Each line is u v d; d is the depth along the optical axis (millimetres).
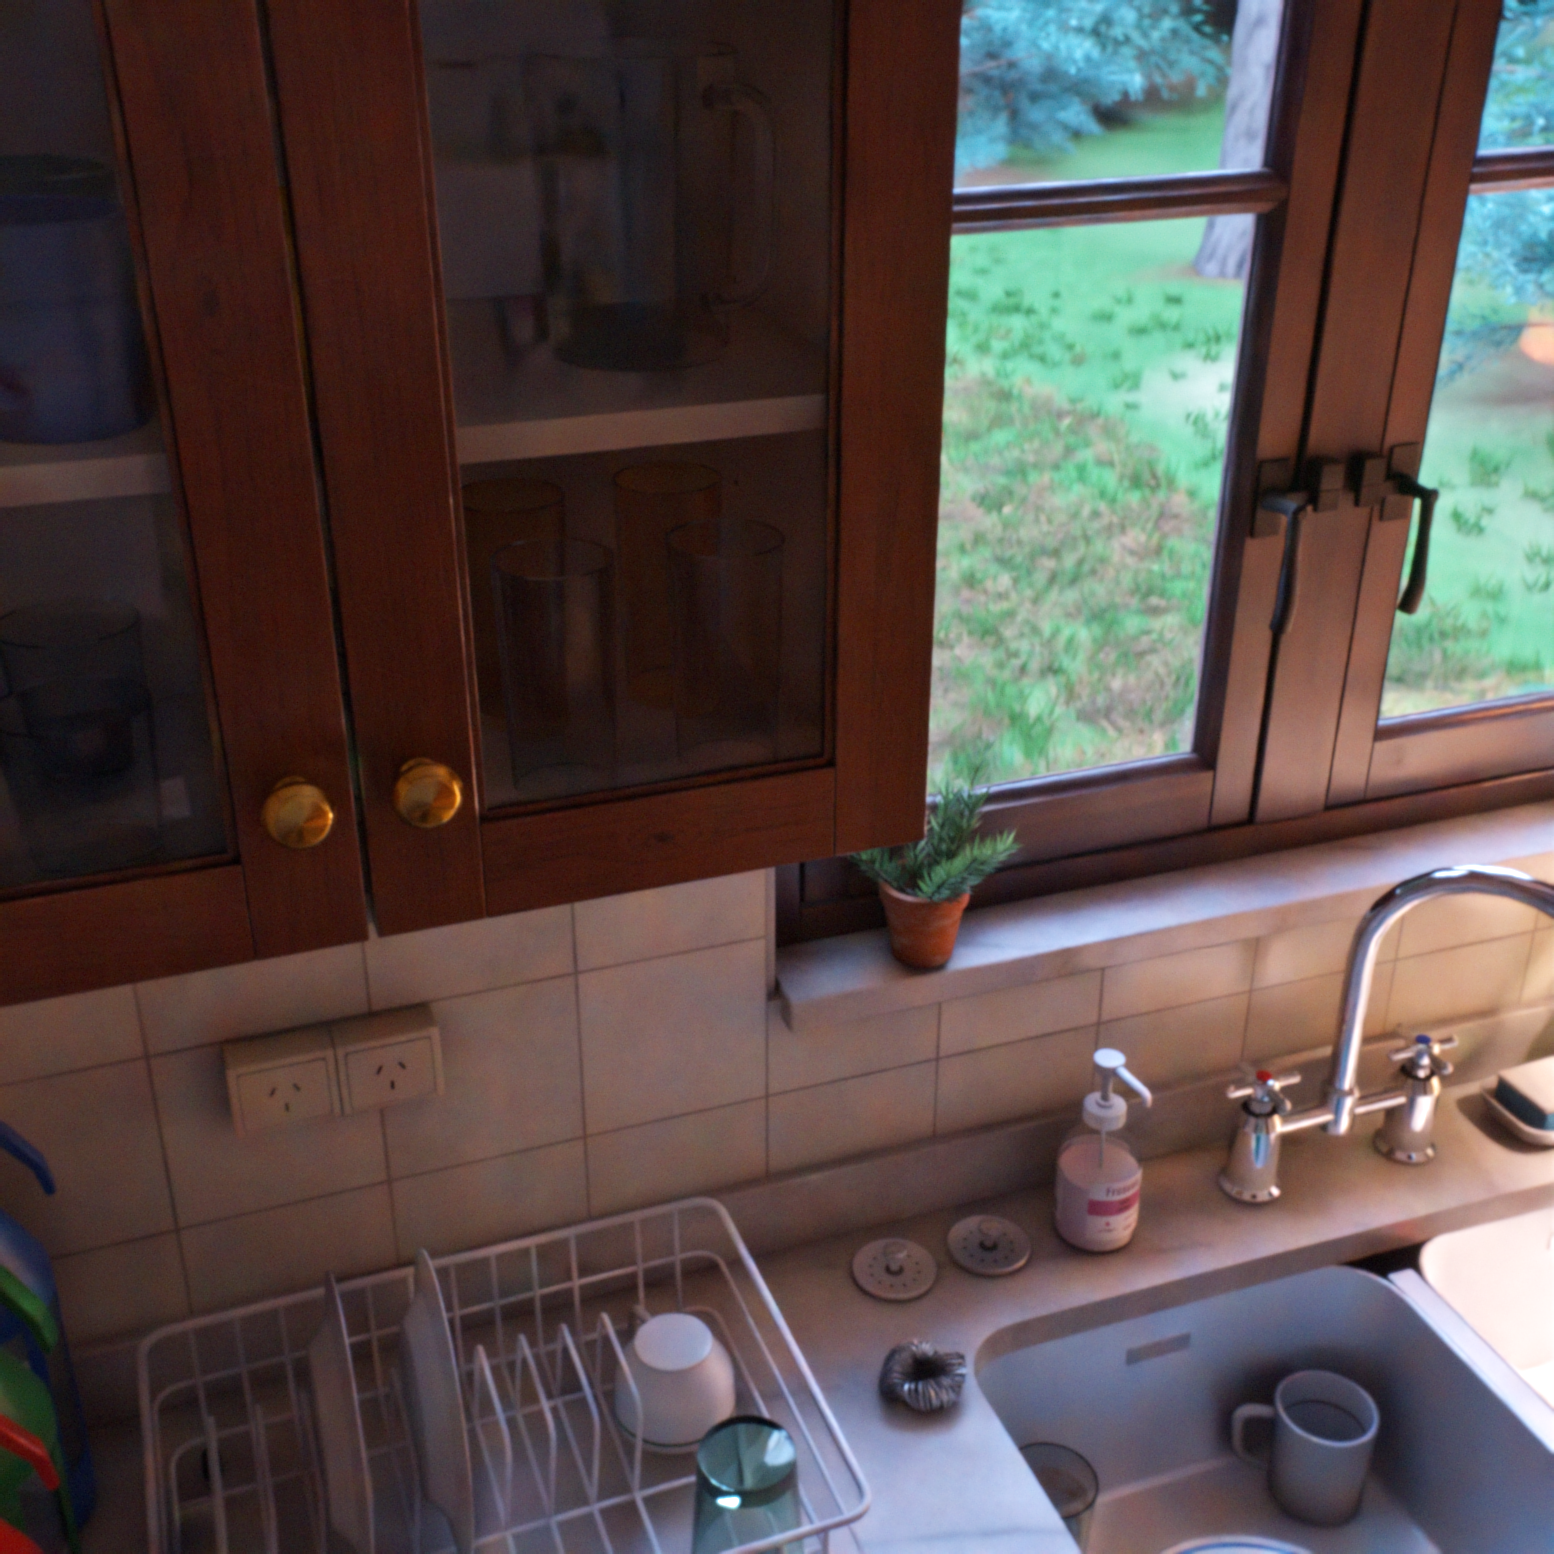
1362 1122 1692
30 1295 1064
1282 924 1561
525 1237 1442
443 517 840
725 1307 1472
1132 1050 1594
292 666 846
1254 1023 1632
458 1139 1385
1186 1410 1572
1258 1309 1558
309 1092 1281
